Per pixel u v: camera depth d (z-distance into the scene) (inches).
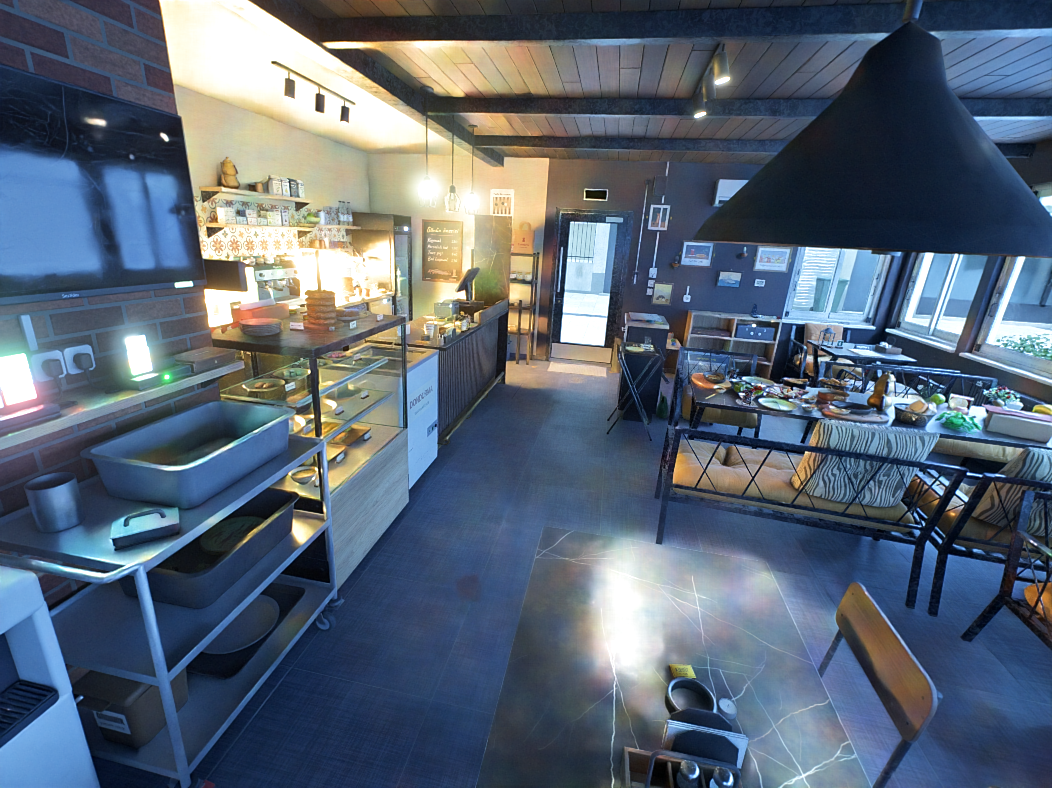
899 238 13.78
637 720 41.05
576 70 115.13
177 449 67.49
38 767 43.11
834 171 15.45
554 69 115.29
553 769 36.93
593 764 37.44
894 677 46.66
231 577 63.12
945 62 99.58
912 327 221.11
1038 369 156.09
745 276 243.57
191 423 69.61
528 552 108.35
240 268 73.46
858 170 15.04
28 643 42.76
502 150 229.76
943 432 113.30
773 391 135.49
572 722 40.55
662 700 42.96
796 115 128.62
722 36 82.60
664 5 81.61
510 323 274.93
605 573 58.80
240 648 69.74
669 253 247.39
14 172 48.16
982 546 94.75
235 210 177.33
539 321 271.26
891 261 230.80
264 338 80.41
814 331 238.12
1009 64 99.22
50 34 52.38
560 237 261.48
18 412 47.45
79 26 54.92
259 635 72.96
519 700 42.19
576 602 53.86
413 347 139.08
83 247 54.97
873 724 73.54
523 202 254.12
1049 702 79.20
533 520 120.64
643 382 185.82
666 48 99.37
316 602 80.21
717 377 145.37
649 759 36.12
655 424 189.17
